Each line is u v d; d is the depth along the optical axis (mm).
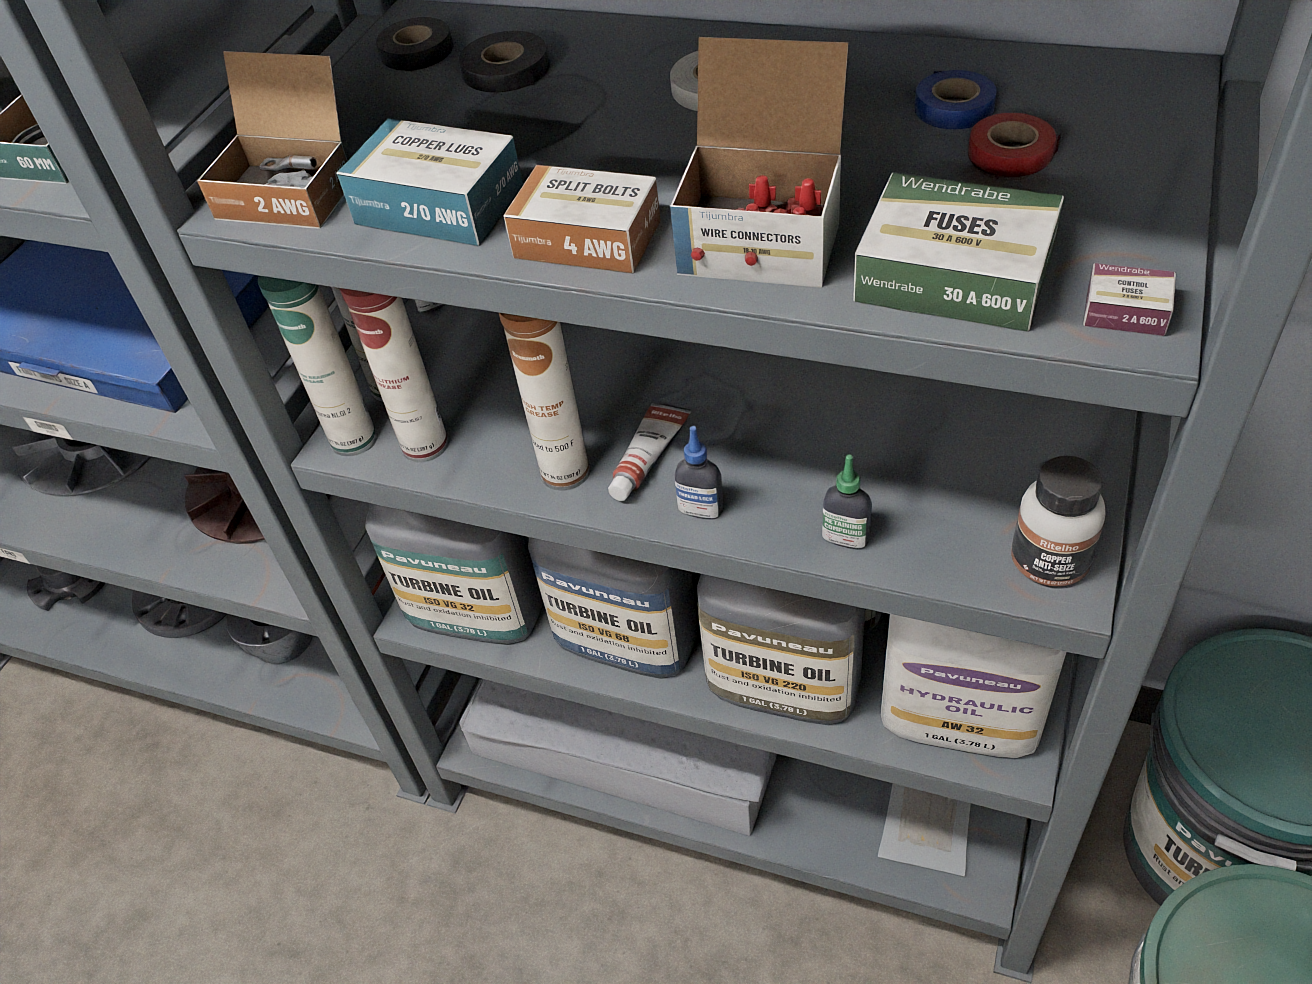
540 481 1268
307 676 1985
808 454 1254
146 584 1698
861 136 1073
